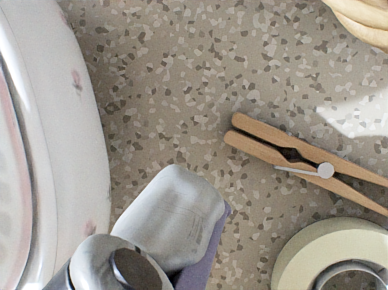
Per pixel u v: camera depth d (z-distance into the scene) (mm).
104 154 162
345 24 139
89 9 205
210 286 215
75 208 144
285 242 211
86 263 50
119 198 212
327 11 200
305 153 196
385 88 202
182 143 209
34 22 141
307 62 203
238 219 211
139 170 211
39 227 126
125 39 205
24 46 135
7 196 122
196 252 67
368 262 200
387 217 208
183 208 76
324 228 198
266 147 196
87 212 150
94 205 153
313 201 209
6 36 121
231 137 196
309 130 206
